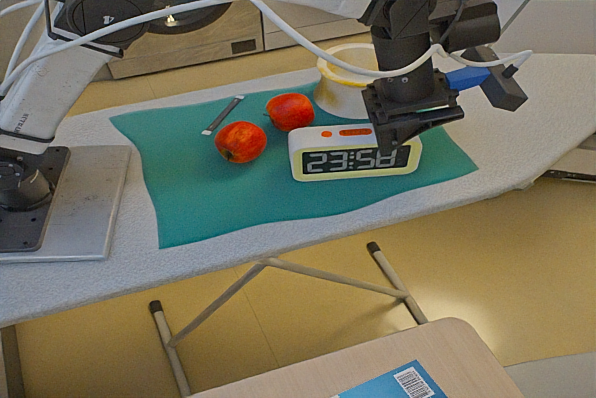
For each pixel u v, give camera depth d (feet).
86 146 2.578
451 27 1.804
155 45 7.008
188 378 4.607
